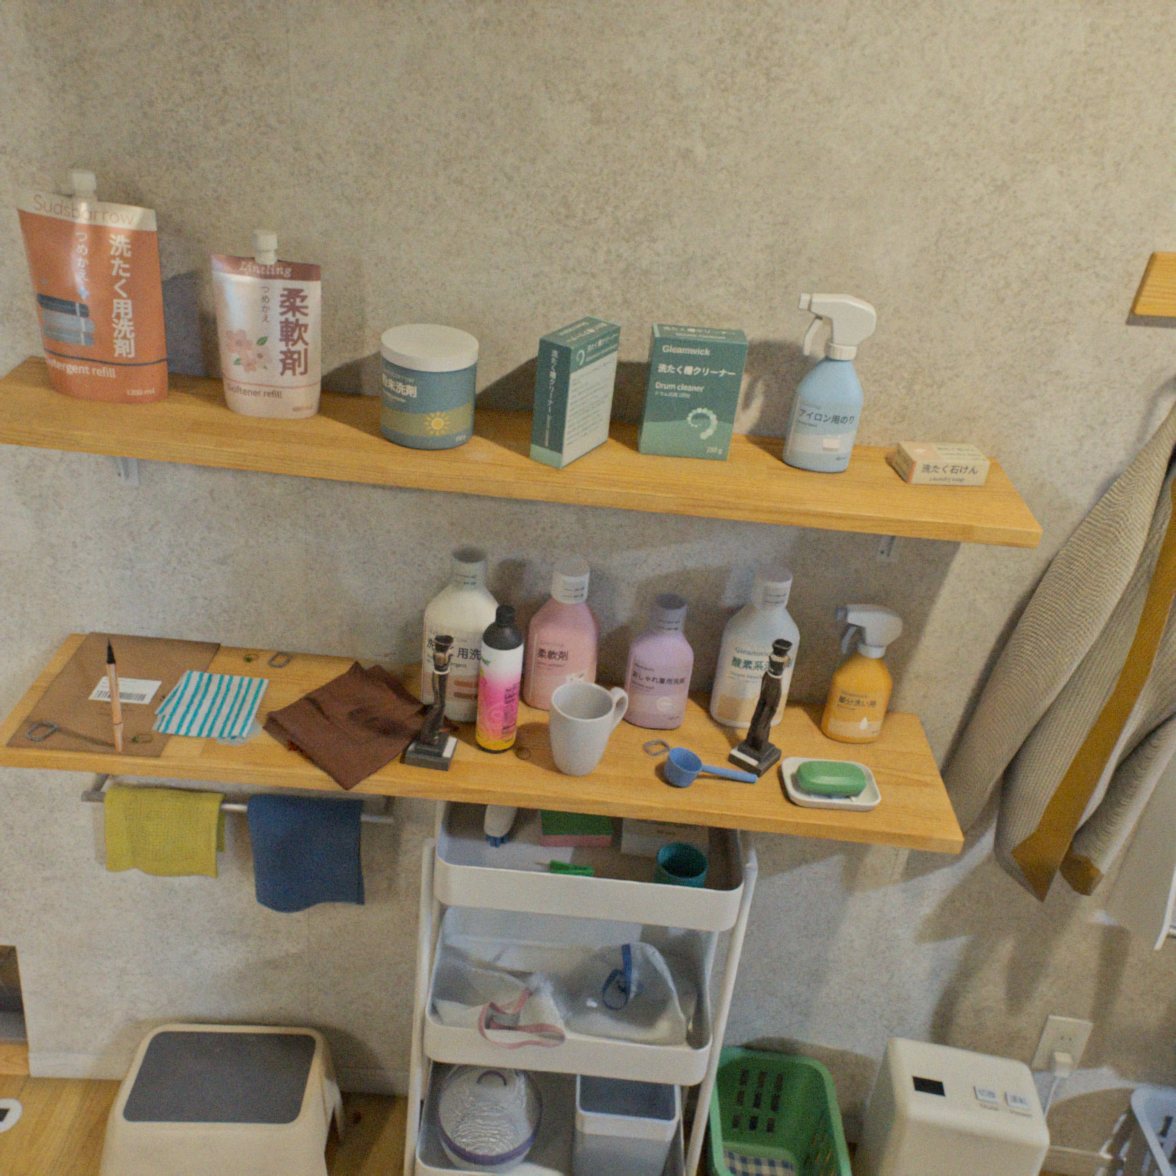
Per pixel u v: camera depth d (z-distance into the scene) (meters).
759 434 1.569
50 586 1.718
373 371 1.543
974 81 1.360
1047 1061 2.113
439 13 1.340
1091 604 1.496
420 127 1.397
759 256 1.456
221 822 1.855
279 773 1.540
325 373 1.546
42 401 1.438
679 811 1.552
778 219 1.434
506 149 1.405
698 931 1.988
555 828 1.770
